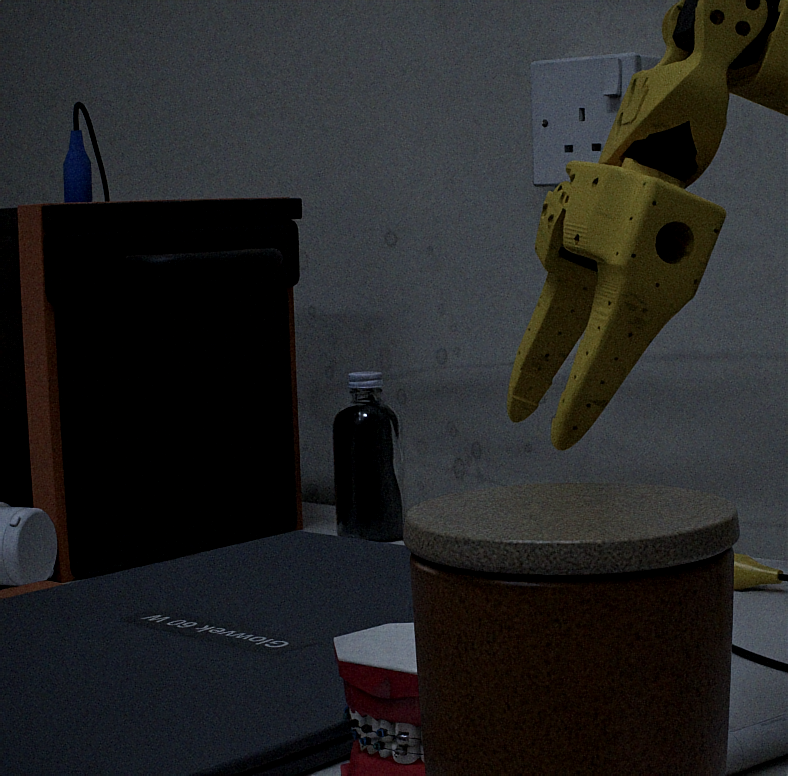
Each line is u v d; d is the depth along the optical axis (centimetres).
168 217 102.6
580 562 43.7
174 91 135.8
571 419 57.4
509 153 114.8
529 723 44.8
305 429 130.8
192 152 135.3
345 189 124.9
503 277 116.5
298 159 127.7
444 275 119.9
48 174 148.1
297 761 63.4
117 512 101.8
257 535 111.7
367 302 125.0
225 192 133.3
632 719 44.9
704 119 55.9
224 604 85.7
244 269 103.0
